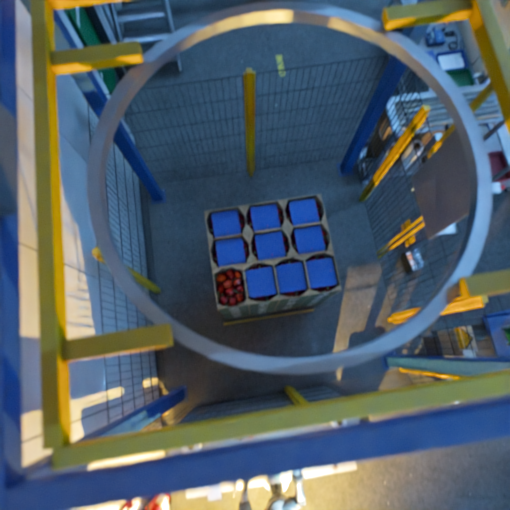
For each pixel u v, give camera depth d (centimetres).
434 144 285.9
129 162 416.6
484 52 214.6
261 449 134.6
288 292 374.8
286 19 234.3
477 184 202.8
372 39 230.2
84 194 326.4
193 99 562.1
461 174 221.3
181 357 476.1
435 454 448.9
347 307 489.6
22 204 227.1
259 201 524.1
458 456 448.2
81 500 131.1
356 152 477.7
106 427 238.8
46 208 186.9
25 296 215.6
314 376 470.0
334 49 581.2
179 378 470.3
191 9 599.9
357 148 467.8
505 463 446.2
